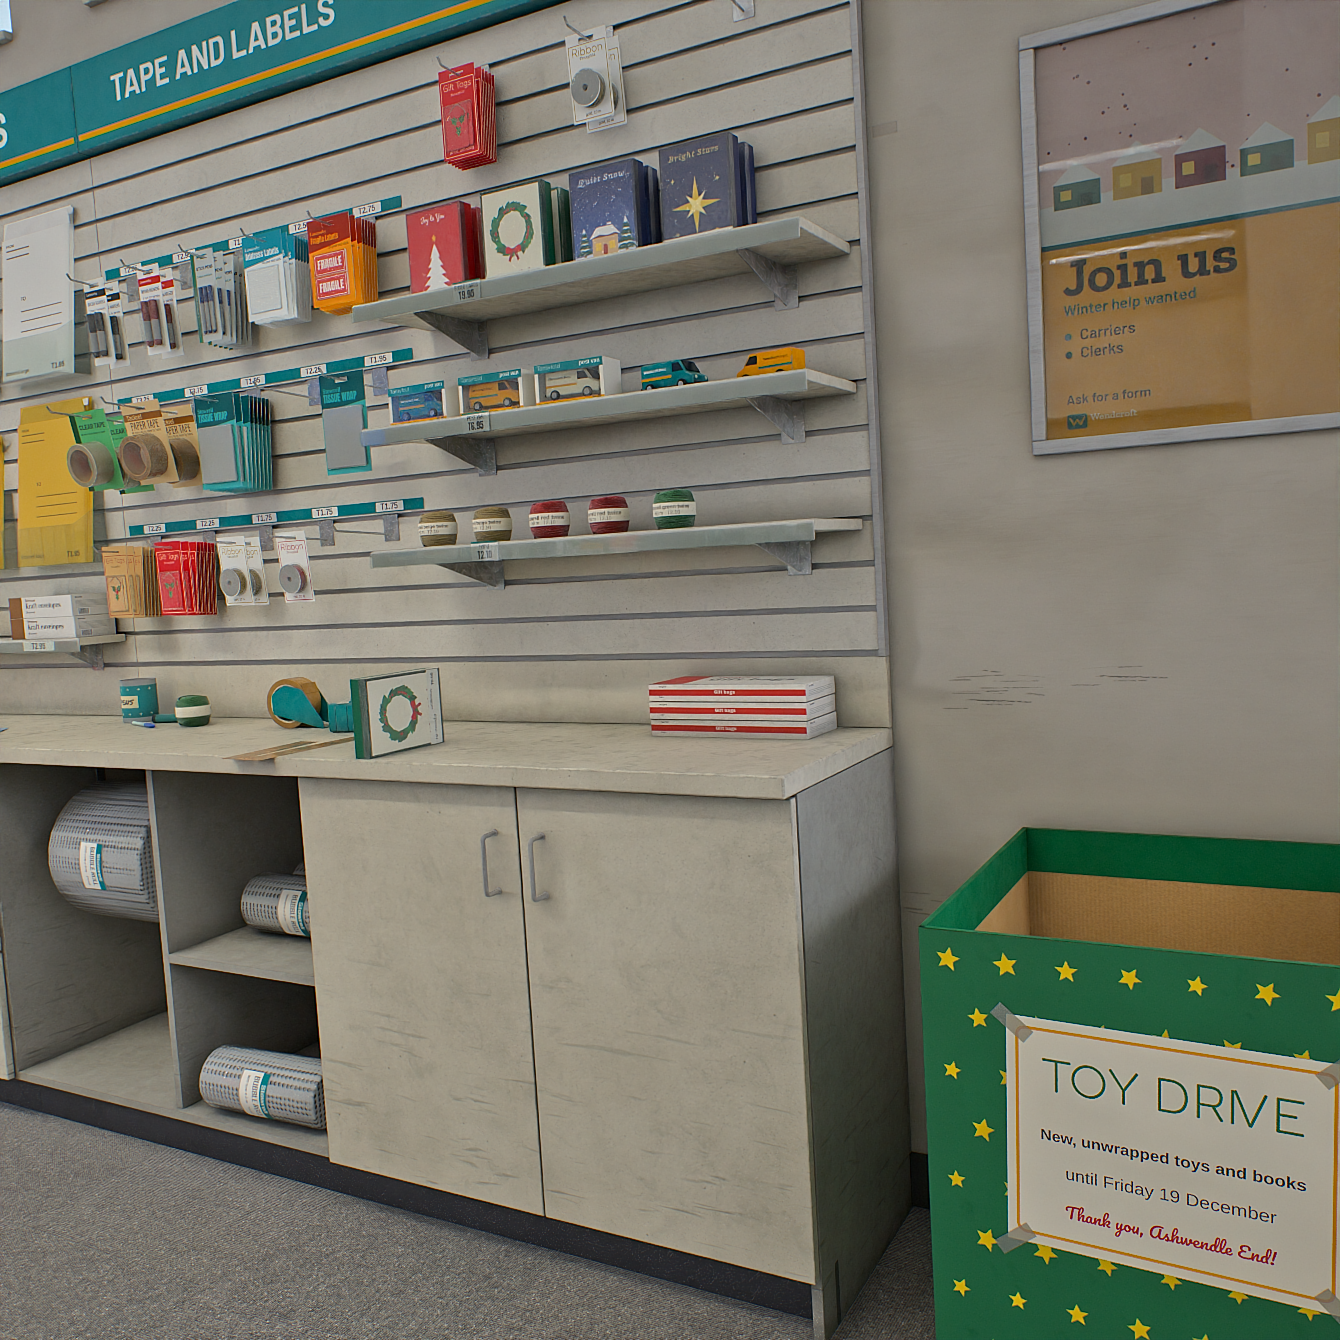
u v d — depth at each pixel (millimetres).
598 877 1878
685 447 2222
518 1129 2004
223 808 2556
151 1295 2018
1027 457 1939
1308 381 1740
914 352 2010
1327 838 1786
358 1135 2184
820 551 2103
